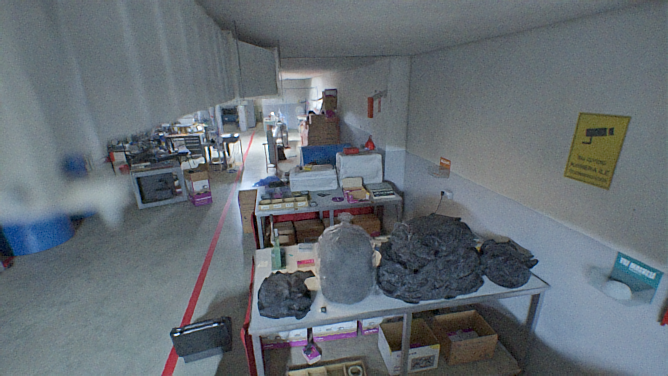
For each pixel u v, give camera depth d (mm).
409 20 1764
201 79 923
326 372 2412
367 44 2795
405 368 2229
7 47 210
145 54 517
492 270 2249
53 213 4949
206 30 1040
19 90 217
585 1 1454
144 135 7875
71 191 263
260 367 1998
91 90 352
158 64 574
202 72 929
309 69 6925
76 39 333
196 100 839
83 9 351
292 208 3717
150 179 6641
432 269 2003
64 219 5156
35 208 231
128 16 465
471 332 2704
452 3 1407
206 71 1007
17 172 222
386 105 4281
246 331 2235
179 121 13149
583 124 1888
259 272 2458
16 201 220
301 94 17199
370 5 1393
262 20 1632
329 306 2056
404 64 4095
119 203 273
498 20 1855
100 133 363
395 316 2821
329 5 1368
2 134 212
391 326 2649
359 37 2353
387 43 2772
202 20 1015
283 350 2700
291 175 4192
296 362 2579
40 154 231
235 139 9361
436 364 2474
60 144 294
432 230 2055
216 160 9497
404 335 2126
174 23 698
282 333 2672
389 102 4206
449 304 2069
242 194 5007
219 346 2740
